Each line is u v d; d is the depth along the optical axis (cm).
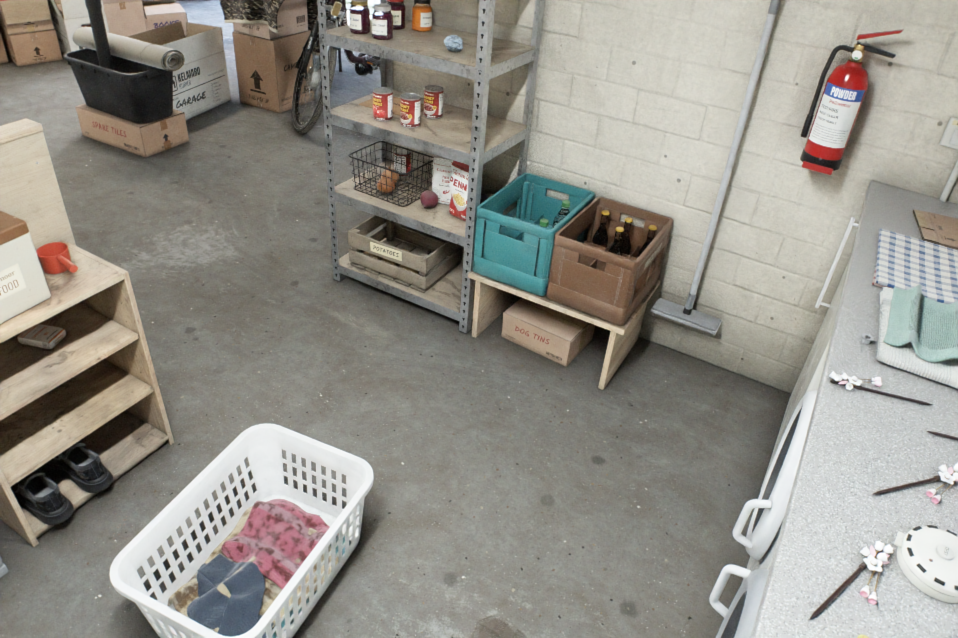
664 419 247.8
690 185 245.0
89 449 199.0
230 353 260.6
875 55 196.4
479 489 215.5
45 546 186.0
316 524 194.6
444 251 289.6
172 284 295.4
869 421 118.8
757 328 258.2
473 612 180.9
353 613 178.1
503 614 181.0
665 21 222.3
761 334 258.5
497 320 290.7
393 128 253.1
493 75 226.0
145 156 400.3
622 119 246.1
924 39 188.1
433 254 281.6
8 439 184.4
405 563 191.7
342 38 241.9
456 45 231.3
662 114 237.8
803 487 105.1
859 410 121.0
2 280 157.8
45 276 178.9
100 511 197.3
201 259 313.5
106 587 177.8
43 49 537.2
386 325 282.3
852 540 97.2
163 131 405.2
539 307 278.7
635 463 229.2
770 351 260.0
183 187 372.1
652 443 237.4
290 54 464.0
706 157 237.2
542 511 210.2
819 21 199.7
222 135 436.0
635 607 185.2
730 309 260.2
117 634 167.6
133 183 372.4
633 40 230.5
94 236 323.8
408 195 282.7
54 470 200.6
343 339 272.7
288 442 195.0
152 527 164.5
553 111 258.3
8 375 176.0
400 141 251.0
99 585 178.1
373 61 464.6
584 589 188.8
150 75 380.0
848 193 218.8
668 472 226.8
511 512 209.0
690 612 184.9
